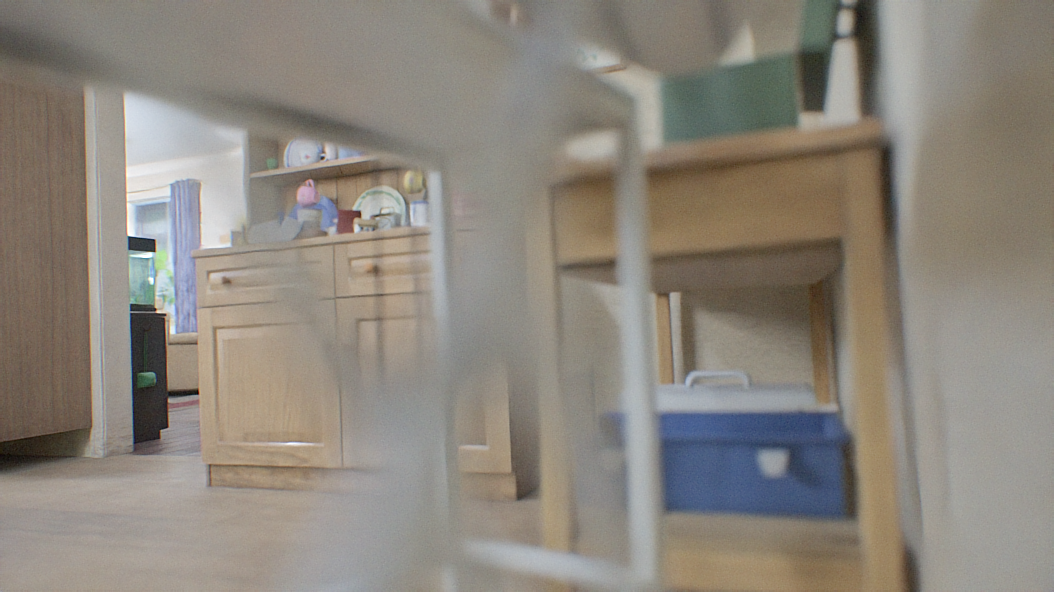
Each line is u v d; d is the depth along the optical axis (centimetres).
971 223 60.5
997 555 58.6
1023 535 51.8
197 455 320.7
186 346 677.5
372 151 96.7
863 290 94.8
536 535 172.6
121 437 336.0
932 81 71.4
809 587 97.3
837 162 96.9
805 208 98.3
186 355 677.0
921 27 74.9
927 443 84.4
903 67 85.6
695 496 117.1
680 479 117.8
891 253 102.1
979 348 60.3
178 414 513.3
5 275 295.1
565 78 28.9
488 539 171.1
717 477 115.6
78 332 324.5
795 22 162.9
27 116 307.6
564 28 31.4
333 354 18.8
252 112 81.4
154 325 383.8
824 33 98.2
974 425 63.3
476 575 26.3
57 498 241.7
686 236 104.0
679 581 103.6
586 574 91.8
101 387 328.3
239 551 170.8
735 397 158.3
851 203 95.5
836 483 109.3
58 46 64.0
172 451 336.4
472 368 18.6
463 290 20.2
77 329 324.1
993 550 59.6
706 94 104.6
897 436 106.4
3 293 293.9
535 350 16.5
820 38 98.4
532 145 25.3
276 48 66.7
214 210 15.8
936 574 83.7
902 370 98.7
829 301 219.2
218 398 246.5
